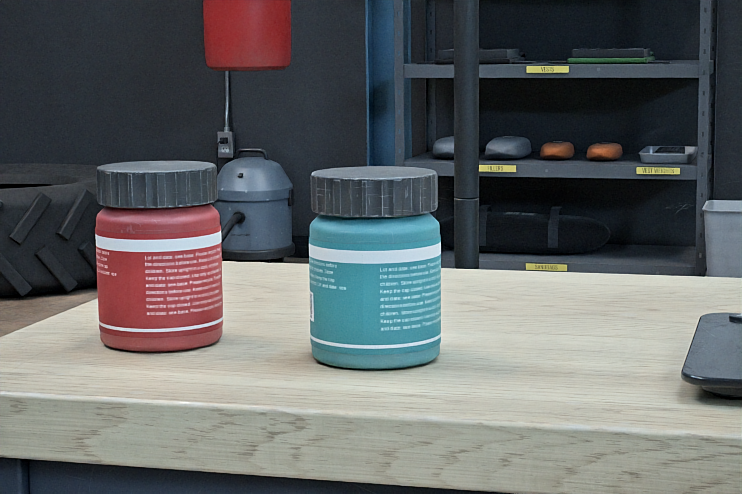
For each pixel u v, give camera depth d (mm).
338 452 946
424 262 1048
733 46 6236
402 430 933
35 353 1116
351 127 6708
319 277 1055
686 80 6304
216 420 964
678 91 6319
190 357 1097
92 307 1294
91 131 7037
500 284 1384
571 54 6413
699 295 1319
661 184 6391
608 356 1086
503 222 6212
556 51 6427
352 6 6630
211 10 5832
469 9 2905
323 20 6673
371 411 940
